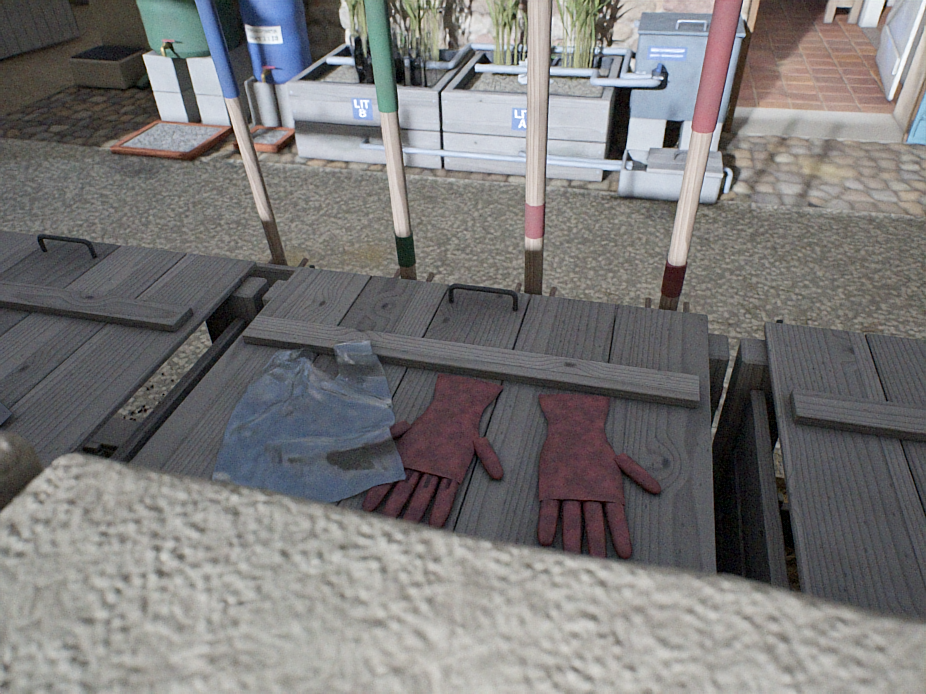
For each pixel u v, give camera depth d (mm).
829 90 4974
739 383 1184
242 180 4001
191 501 346
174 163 4216
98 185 3984
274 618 295
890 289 2941
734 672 272
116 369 1147
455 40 4501
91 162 4252
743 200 3639
